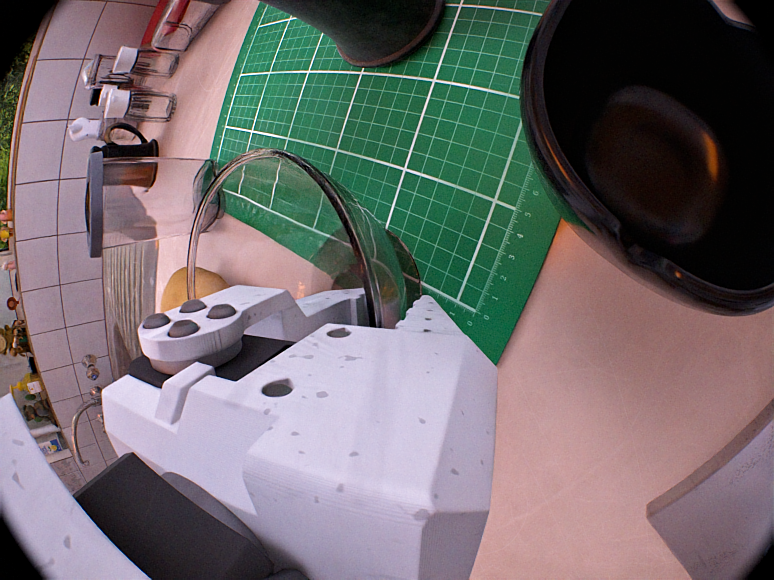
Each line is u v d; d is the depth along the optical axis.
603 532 0.131
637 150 0.101
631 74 0.088
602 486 0.132
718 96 0.061
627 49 0.075
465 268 0.158
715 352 0.098
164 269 0.381
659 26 0.053
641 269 0.059
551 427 0.146
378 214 0.180
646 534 0.116
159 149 0.368
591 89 0.099
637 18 0.055
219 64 0.263
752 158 0.061
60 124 0.430
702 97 0.071
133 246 0.492
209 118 0.277
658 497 0.112
